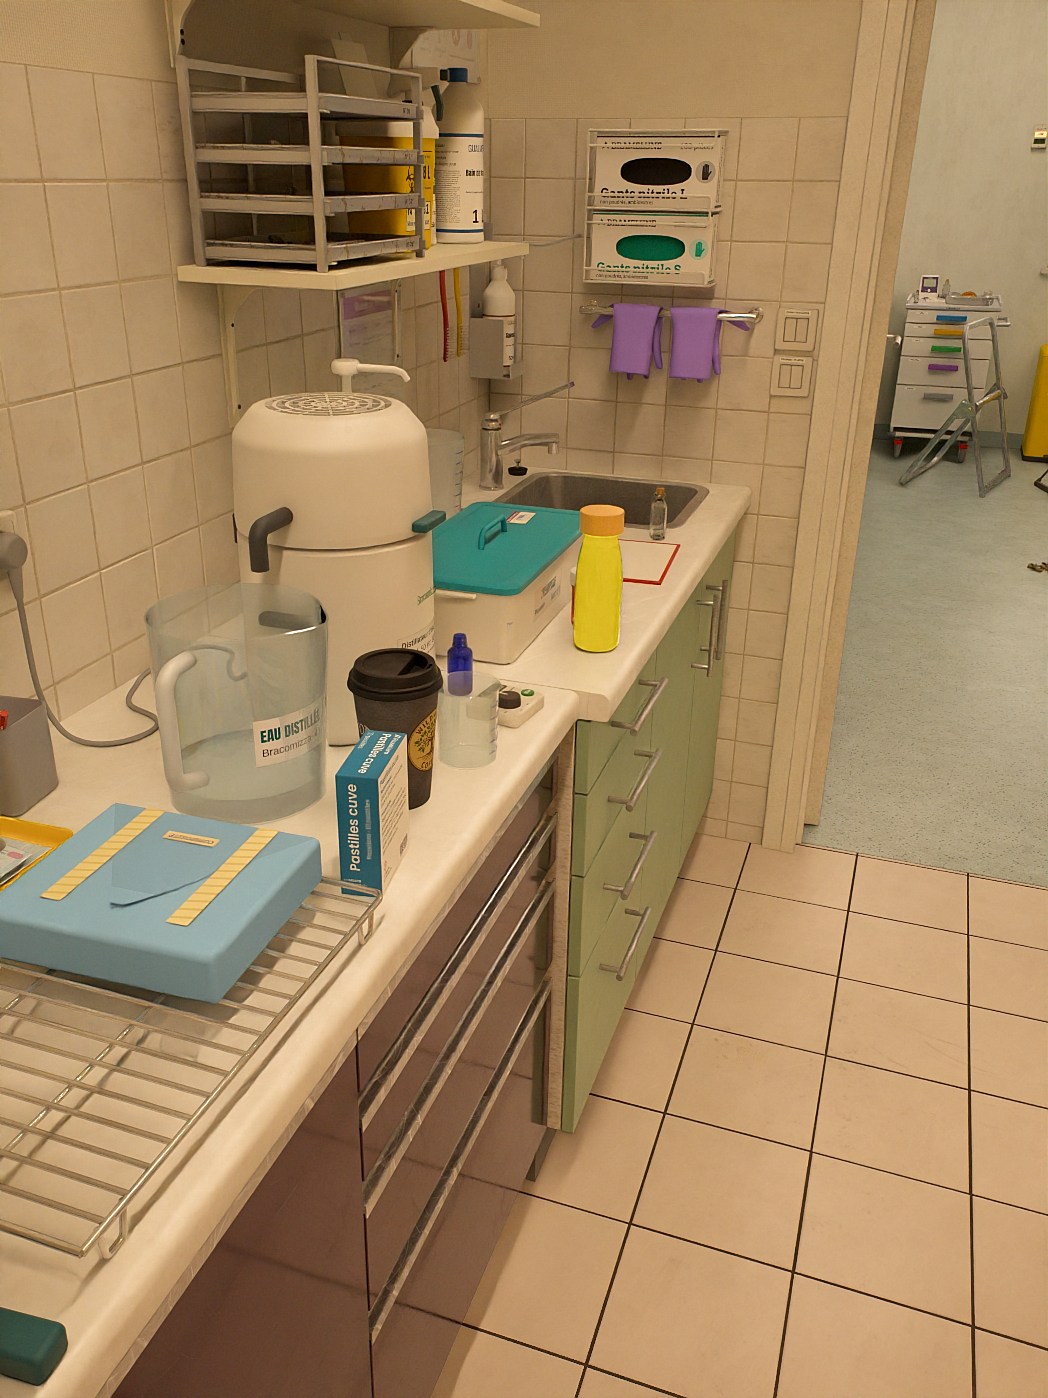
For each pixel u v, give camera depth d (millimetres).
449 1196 1376
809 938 2512
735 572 2615
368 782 1044
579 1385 1596
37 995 910
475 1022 1368
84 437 1397
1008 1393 1599
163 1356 801
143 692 1512
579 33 2316
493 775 1316
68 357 1355
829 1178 1921
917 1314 1701
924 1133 2014
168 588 1598
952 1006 2317
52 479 1357
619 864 1875
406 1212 1237
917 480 6230
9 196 1240
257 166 1657
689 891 2668
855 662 3923
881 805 3042
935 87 6410
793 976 2393
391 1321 1243
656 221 2321
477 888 1304
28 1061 893
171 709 1103
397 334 2128
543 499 2608
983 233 6591
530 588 1621
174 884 966
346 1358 1132
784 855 2814
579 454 2629
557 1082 1804
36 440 1324
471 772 1322
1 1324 672
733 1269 1761
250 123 1629
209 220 1569
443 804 1255
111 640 1499
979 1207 1875
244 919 926
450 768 1331
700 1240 1807
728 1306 1706
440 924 1204
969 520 5527
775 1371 1618
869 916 2589
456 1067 1328
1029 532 5350
